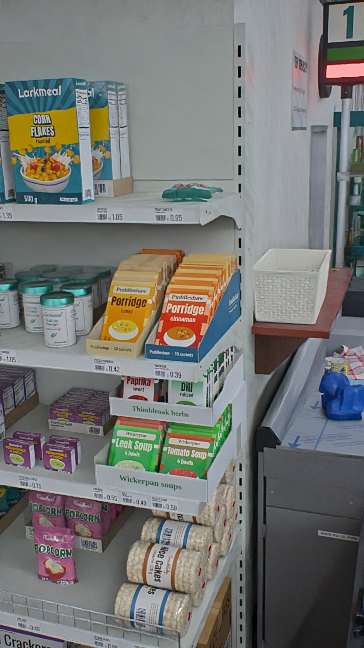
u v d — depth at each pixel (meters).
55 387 2.155
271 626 2.178
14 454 1.766
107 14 1.774
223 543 1.859
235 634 2.196
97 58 1.806
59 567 1.788
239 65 1.695
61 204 1.595
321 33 3.270
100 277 1.888
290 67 2.496
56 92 1.519
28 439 1.795
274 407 2.153
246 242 1.836
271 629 2.181
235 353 1.883
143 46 1.757
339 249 3.103
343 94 2.907
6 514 2.072
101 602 1.736
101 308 1.858
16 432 1.816
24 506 2.177
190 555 1.616
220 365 1.733
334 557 2.031
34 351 1.604
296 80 2.625
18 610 1.716
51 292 1.667
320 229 3.896
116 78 1.805
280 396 2.240
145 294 1.647
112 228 1.933
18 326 1.829
